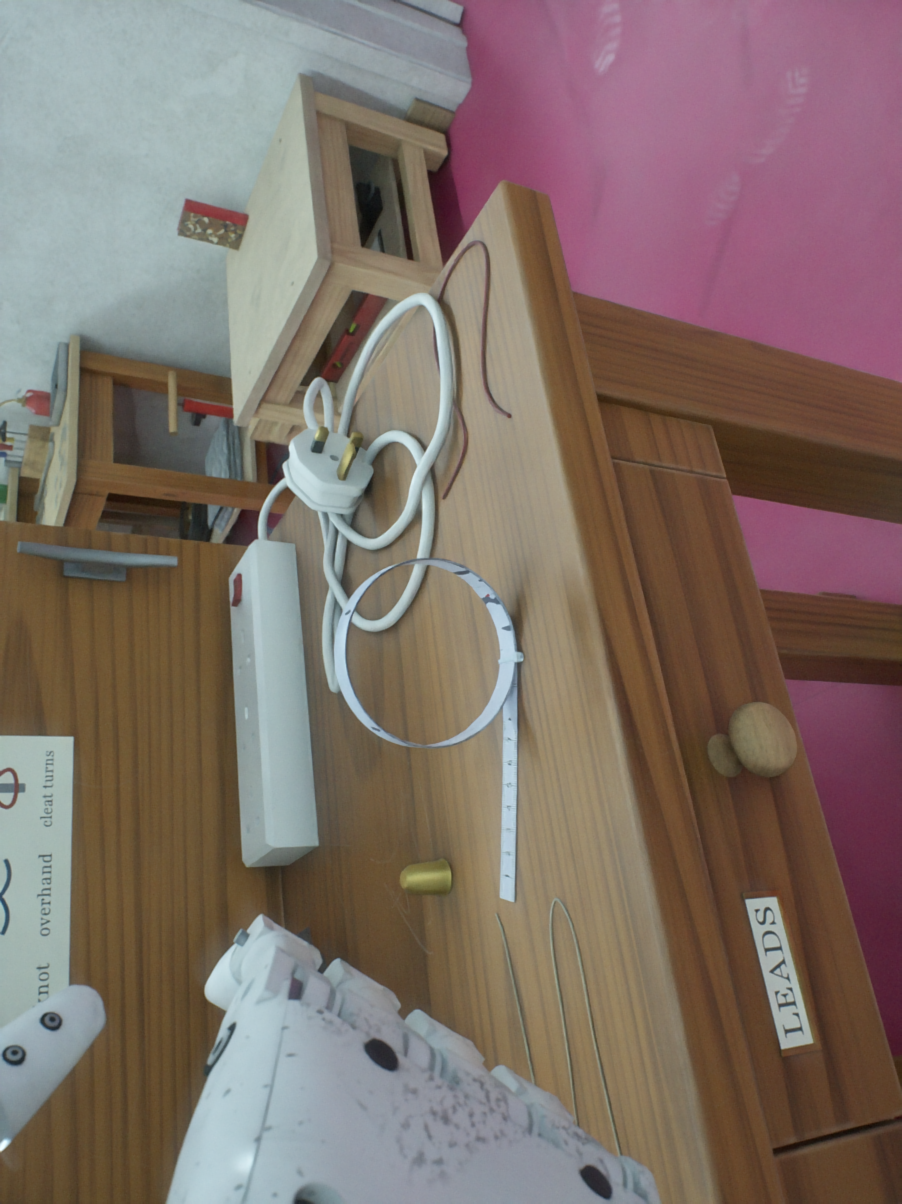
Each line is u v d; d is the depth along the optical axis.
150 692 0.712
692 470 0.519
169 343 3.262
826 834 0.449
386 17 2.456
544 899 0.408
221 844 0.689
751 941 0.404
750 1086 0.334
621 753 0.371
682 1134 0.326
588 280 1.977
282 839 0.631
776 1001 0.396
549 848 0.408
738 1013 0.345
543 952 0.406
